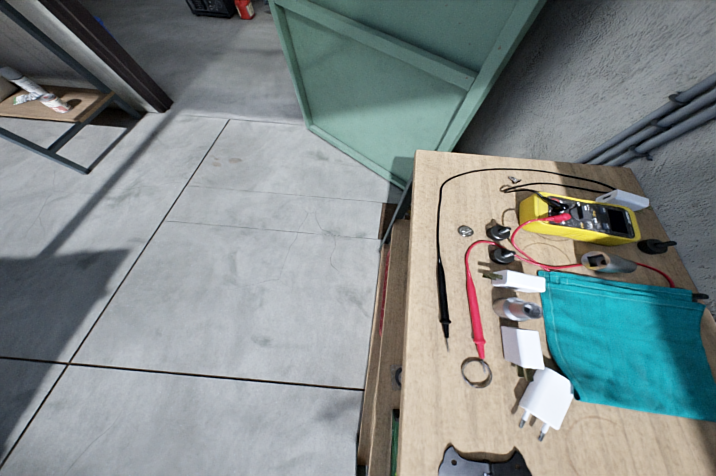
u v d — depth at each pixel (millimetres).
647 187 350
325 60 940
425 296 262
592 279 274
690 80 319
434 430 206
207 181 1266
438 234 297
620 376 227
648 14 386
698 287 281
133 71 1291
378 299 887
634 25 406
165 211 1166
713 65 298
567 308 257
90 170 1266
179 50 1892
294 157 1376
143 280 999
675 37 343
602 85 450
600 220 286
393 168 1232
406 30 637
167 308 949
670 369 232
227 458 742
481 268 280
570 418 213
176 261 1045
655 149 347
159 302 959
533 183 345
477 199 330
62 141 1142
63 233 1089
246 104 1594
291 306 971
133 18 2123
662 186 332
